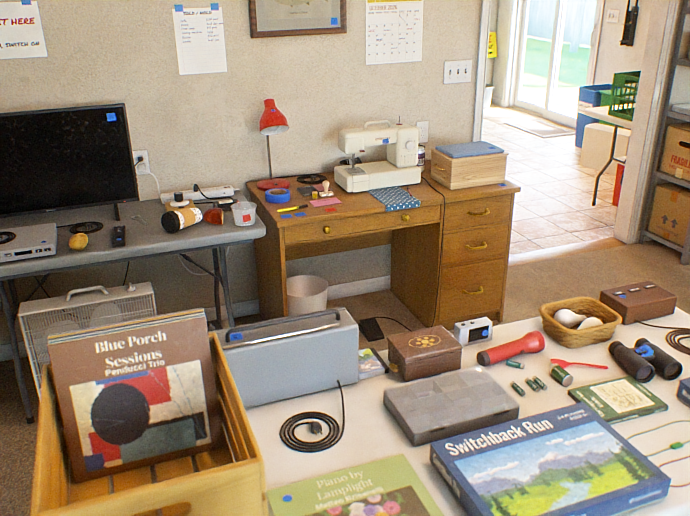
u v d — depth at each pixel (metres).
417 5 3.233
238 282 3.479
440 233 3.100
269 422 1.581
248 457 1.231
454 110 3.531
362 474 1.409
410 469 1.421
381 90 3.342
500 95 8.380
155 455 1.437
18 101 2.791
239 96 3.105
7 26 2.671
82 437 1.374
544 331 1.944
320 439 1.522
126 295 2.674
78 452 1.378
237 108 3.124
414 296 3.488
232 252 3.401
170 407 1.424
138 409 1.401
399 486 1.376
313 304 3.188
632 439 1.506
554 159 6.183
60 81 2.817
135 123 2.990
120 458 1.412
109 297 2.660
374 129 3.066
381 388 1.699
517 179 5.649
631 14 6.155
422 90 3.421
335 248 3.552
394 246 3.638
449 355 1.733
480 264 3.255
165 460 1.448
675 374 1.716
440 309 3.277
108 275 3.219
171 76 2.966
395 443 1.506
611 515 1.300
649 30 3.900
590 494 1.282
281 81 3.147
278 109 2.994
